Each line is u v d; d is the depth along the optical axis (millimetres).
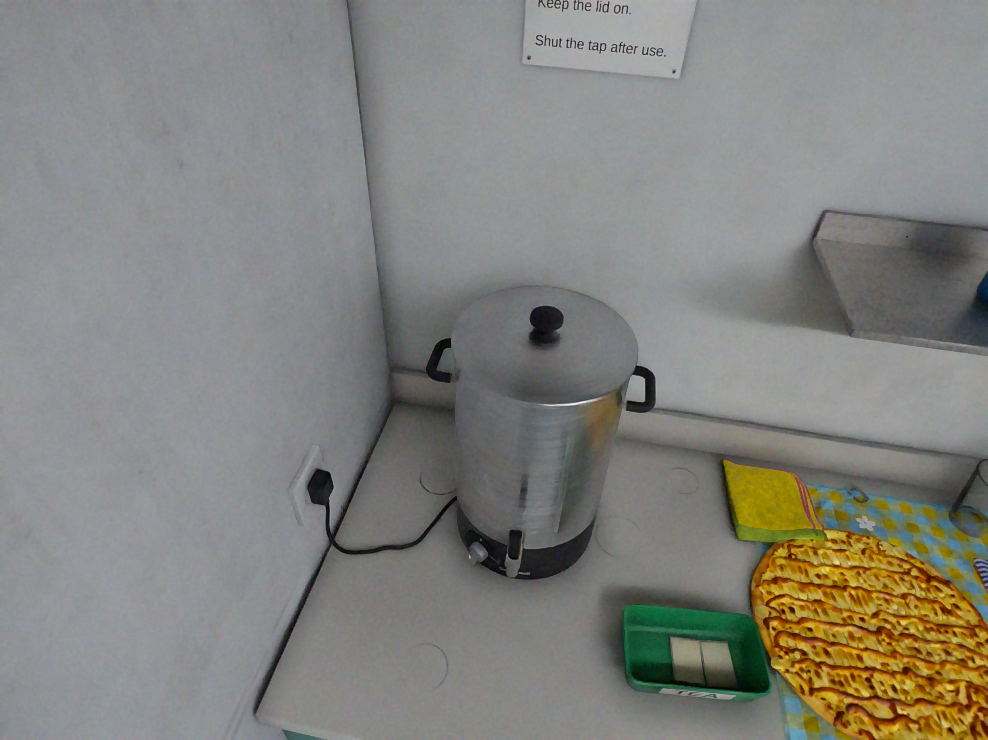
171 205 505
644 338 1026
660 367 1060
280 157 666
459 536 993
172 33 477
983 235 805
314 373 842
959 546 1013
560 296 817
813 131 768
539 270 977
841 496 1079
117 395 477
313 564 946
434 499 1046
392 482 1069
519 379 692
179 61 489
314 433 873
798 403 1056
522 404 677
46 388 411
